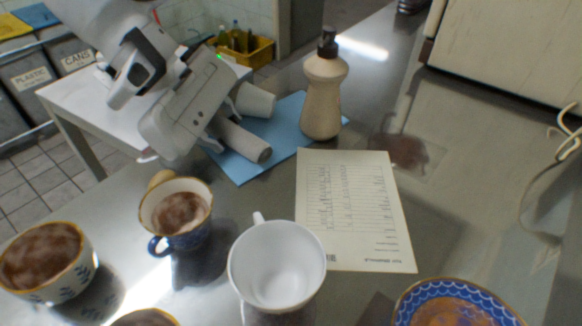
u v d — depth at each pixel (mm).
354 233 406
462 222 416
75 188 1569
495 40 566
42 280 352
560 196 445
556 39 509
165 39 420
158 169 486
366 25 858
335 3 3319
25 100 1649
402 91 633
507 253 384
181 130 434
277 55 2425
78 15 370
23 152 1753
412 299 330
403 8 904
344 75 442
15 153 1735
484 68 603
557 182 464
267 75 2308
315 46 2626
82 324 329
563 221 416
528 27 524
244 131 491
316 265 327
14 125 1665
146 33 401
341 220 419
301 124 520
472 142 526
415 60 722
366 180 468
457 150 513
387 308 340
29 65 1588
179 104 445
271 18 2264
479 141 528
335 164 491
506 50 563
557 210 428
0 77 1533
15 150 1727
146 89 436
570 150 503
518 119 569
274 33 2332
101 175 1008
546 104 571
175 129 428
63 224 348
